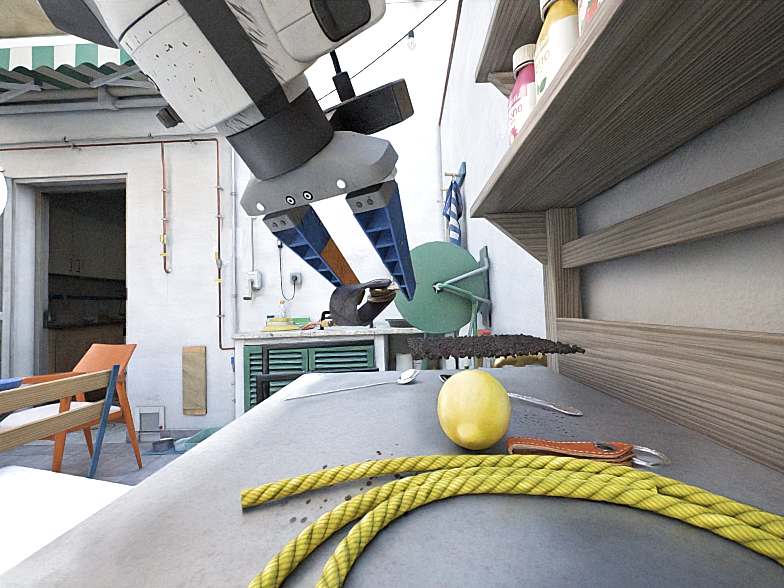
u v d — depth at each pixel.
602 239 0.437
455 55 1.785
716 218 0.276
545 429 0.307
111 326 4.001
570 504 0.193
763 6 0.179
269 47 0.161
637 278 0.437
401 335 2.557
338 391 0.448
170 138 2.674
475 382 0.267
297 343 1.336
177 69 0.156
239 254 2.619
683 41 0.202
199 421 2.575
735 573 0.141
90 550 0.169
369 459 0.259
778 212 0.230
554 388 0.450
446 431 0.263
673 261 0.377
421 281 1.180
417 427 0.324
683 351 0.296
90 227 4.045
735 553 0.152
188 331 2.606
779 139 0.267
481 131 1.263
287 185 0.222
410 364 2.237
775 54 0.216
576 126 0.297
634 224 0.375
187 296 2.618
